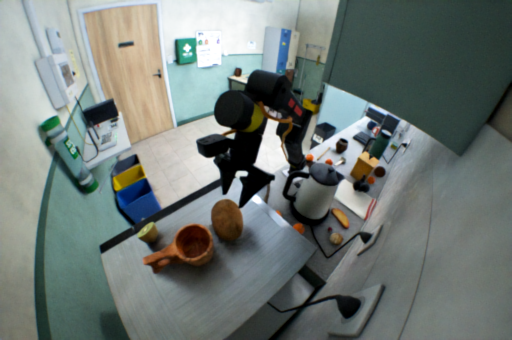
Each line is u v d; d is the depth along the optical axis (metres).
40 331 0.103
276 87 0.286
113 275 0.275
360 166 0.856
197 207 0.445
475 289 0.054
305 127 0.513
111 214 0.900
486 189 0.091
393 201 0.476
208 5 1.841
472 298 0.052
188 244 0.355
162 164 2.124
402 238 0.238
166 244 0.356
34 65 0.314
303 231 0.626
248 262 0.356
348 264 0.457
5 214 0.141
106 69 1.503
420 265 0.139
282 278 0.335
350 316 0.176
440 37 0.127
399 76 0.203
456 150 0.177
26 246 0.171
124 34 1.397
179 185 1.900
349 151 1.121
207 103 3.024
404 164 0.674
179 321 0.245
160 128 2.635
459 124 0.161
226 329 0.250
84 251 0.410
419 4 0.121
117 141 0.907
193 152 2.361
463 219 0.110
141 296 0.262
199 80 2.620
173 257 0.300
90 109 0.943
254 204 0.474
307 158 0.966
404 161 0.721
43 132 0.373
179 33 1.886
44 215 0.275
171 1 1.491
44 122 0.363
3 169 0.159
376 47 0.205
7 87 0.177
